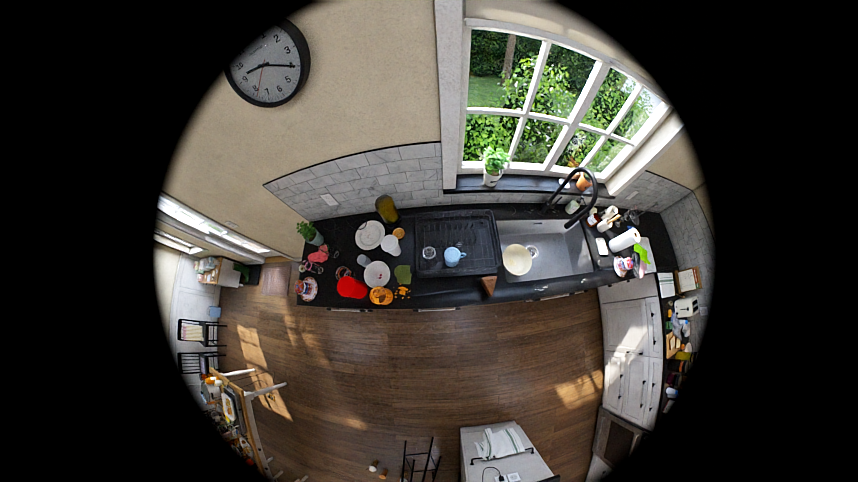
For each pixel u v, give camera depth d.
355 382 1.528
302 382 1.511
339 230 1.064
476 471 0.696
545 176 0.920
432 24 0.217
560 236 1.219
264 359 1.591
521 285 0.884
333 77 0.320
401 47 0.275
